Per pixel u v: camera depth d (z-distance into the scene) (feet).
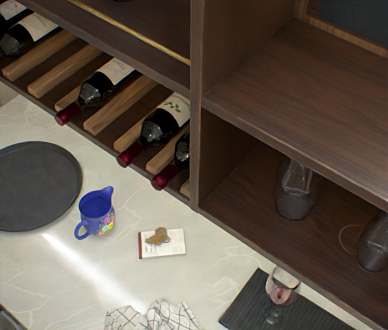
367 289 3.154
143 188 5.531
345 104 2.714
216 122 3.053
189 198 3.550
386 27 2.785
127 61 2.967
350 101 2.728
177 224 5.261
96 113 3.930
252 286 4.840
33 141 5.829
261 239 3.359
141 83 4.138
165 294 4.796
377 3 2.733
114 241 5.132
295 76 2.842
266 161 3.757
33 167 5.669
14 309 4.691
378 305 3.092
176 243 5.092
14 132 5.998
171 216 5.319
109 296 4.778
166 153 3.697
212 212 3.482
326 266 3.246
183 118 3.751
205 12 2.354
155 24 3.109
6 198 5.414
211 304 4.741
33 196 5.434
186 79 2.817
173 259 5.018
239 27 2.692
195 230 5.220
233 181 3.643
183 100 3.780
